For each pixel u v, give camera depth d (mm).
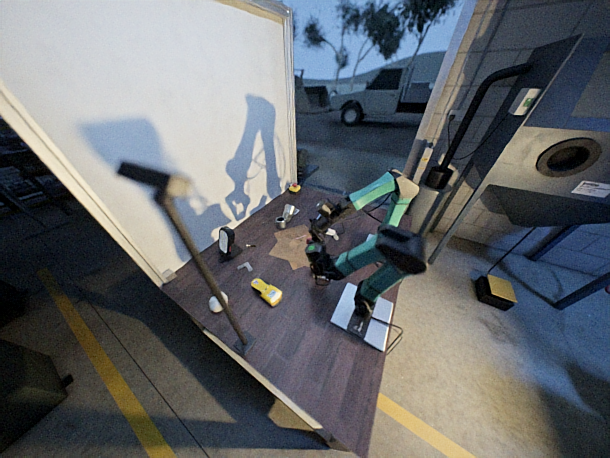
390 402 1037
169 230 815
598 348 1233
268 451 905
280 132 1253
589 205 1107
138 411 1019
